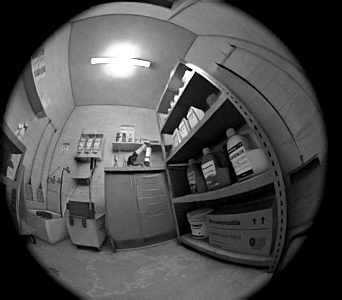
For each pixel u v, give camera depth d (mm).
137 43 800
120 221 689
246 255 151
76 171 1083
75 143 1242
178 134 897
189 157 1086
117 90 1648
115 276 189
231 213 353
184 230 899
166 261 413
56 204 678
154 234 733
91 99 1591
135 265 355
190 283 152
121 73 1309
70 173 1018
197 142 743
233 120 551
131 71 1331
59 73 471
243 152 349
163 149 1085
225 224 357
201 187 618
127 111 2034
